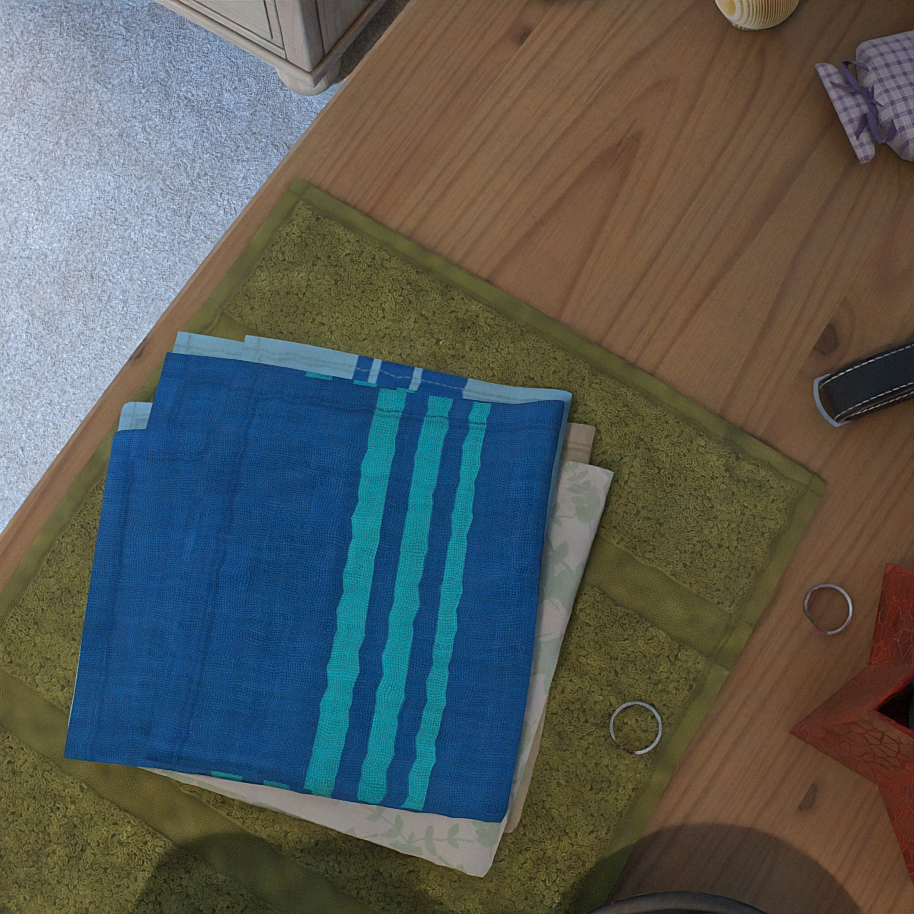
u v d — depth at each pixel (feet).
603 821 1.596
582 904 1.570
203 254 5.121
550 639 1.611
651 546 1.686
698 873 1.591
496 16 1.905
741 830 1.605
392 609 1.609
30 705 1.631
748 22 1.836
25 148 5.250
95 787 1.605
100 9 5.425
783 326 1.778
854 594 1.683
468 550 1.624
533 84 1.874
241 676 1.585
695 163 1.842
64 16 5.418
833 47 1.896
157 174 5.213
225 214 5.165
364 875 1.579
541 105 1.865
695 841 1.602
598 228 1.815
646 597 1.669
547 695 1.620
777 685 1.653
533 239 1.810
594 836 1.592
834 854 1.596
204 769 1.538
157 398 1.722
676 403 1.735
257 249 1.792
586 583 1.674
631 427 1.726
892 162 1.846
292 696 1.579
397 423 1.683
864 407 1.674
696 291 1.791
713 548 1.686
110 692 1.601
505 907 1.569
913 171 1.842
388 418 1.687
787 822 1.607
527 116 1.861
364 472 1.654
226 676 1.585
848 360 1.766
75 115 5.288
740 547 1.686
